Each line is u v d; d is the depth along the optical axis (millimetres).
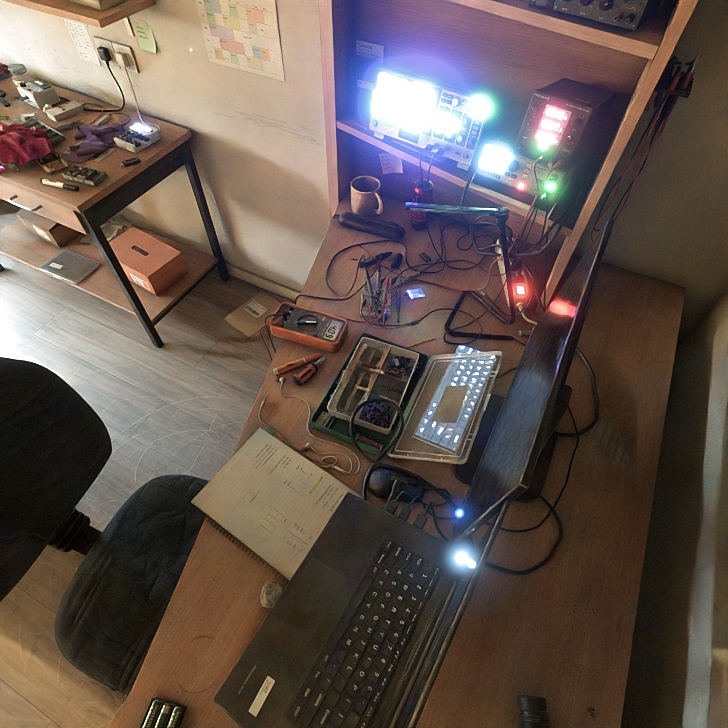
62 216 1582
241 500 939
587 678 781
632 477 989
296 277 2164
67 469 985
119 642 1017
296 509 930
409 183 1486
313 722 627
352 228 1454
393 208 1533
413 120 1172
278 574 868
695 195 1155
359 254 1398
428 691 437
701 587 850
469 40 1122
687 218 1201
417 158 1219
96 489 1718
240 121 1653
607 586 864
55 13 1395
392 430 1013
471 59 1149
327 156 1443
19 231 2325
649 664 909
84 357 2072
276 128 1601
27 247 2256
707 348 1252
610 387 1125
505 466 657
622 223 1285
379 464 961
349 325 1231
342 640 686
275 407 1079
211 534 909
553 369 659
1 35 1918
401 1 1131
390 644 672
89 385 1985
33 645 1431
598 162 1183
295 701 646
